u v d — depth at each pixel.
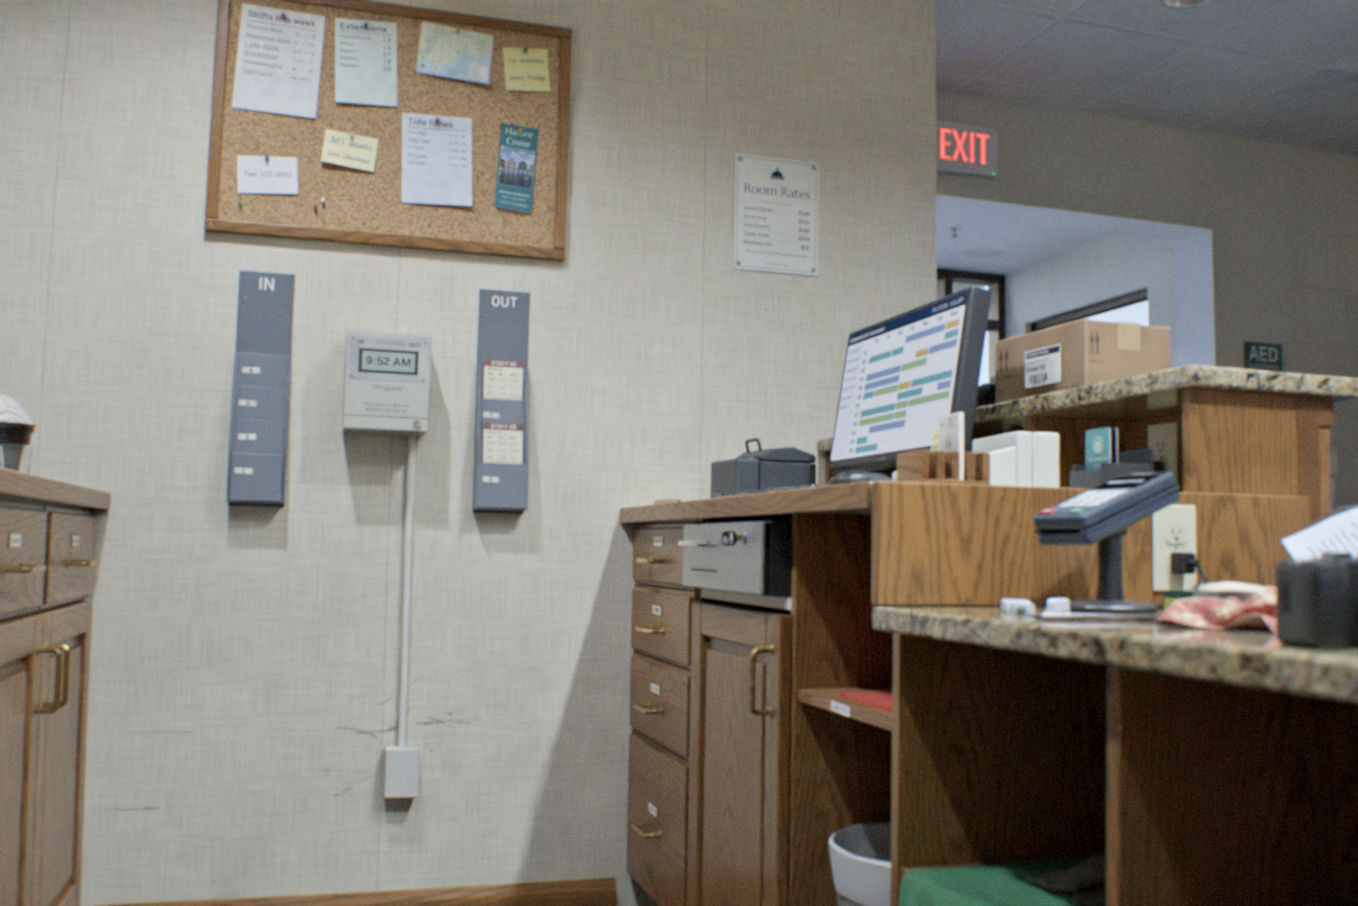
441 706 2.533
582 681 2.627
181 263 2.440
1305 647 0.881
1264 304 5.388
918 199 2.959
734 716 1.997
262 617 2.439
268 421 2.429
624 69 2.754
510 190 2.635
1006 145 5.036
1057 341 2.038
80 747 2.243
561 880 2.582
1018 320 6.814
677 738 2.287
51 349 2.355
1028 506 1.532
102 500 2.272
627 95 2.752
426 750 2.518
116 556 2.365
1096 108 5.101
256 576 2.442
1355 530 1.388
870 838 1.782
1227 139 5.392
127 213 2.415
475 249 2.602
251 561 2.441
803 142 2.876
